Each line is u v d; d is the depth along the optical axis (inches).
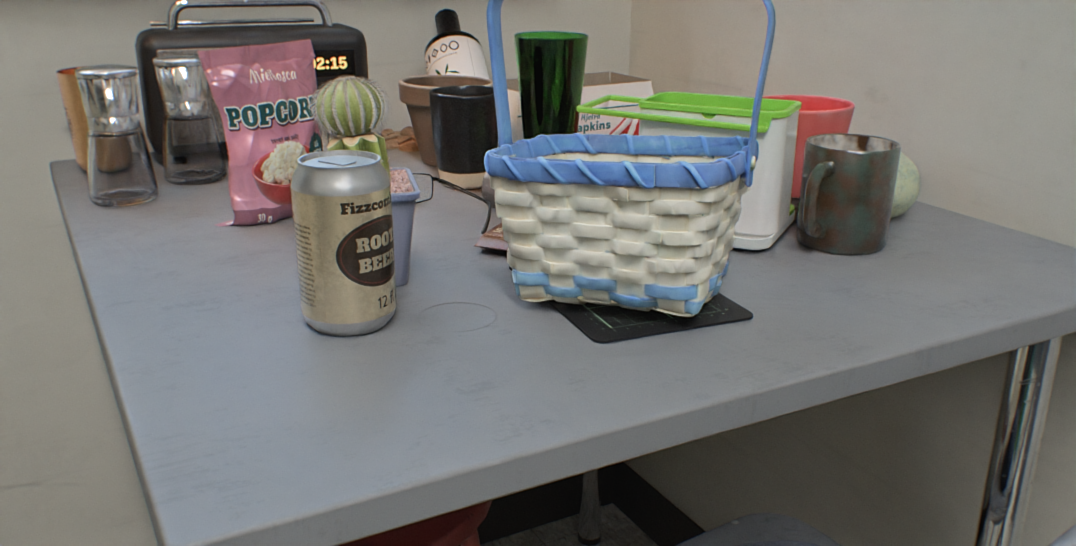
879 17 42.71
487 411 22.49
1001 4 37.43
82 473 51.39
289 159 36.50
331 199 24.91
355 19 51.17
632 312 28.21
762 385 23.99
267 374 24.27
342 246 25.36
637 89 52.73
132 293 29.50
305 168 25.15
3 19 43.44
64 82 41.53
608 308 28.49
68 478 51.11
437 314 28.15
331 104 28.43
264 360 25.05
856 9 43.77
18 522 50.50
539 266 27.42
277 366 24.71
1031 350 33.37
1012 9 37.05
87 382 50.11
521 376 24.28
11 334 47.61
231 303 28.81
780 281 31.21
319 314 26.13
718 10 52.08
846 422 48.47
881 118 43.48
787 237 35.76
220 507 18.72
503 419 22.13
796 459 52.26
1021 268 32.72
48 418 49.69
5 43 43.77
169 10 43.79
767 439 54.15
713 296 29.55
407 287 30.26
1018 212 38.22
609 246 26.30
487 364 24.93
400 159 47.17
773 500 54.57
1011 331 28.22
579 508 65.61
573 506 69.03
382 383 23.84
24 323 47.76
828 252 33.95
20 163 45.55
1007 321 28.21
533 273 27.58
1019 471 34.84
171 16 43.79
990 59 38.23
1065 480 38.22
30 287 47.40
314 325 26.45
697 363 25.15
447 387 23.65
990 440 41.09
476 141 40.68
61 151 46.26
